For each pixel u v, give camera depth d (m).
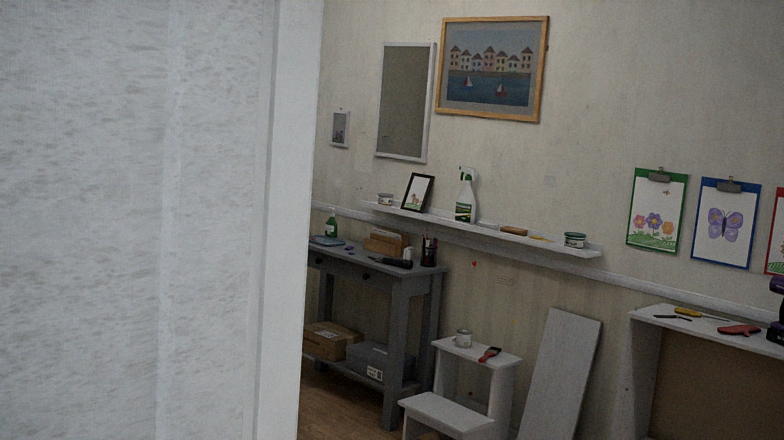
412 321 4.092
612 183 3.204
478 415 3.446
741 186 2.807
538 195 3.474
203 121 0.900
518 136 3.537
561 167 3.379
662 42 3.013
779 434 2.738
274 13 1.000
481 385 3.772
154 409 0.930
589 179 3.282
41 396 0.818
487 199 3.686
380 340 4.280
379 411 4.031
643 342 2.949
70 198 0.806
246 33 0.922
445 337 3.927
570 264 3.367
